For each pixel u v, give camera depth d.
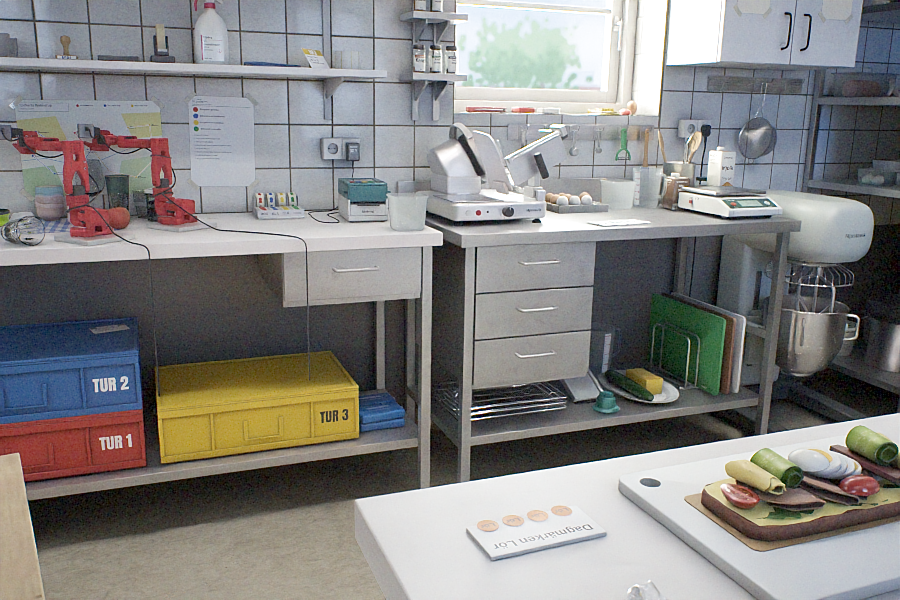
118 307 2.714
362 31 2.800
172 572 2.230
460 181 2.754
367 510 0.714
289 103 2.766
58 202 2.499
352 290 2.389
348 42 2.791
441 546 0.658
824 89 3.582
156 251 2.146
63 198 2.525
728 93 3.404
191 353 2.836
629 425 3.332
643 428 3.303
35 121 2.501
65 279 2.636
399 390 3.160
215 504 2.612
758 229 2.796
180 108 2.644
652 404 2.955
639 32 3.388
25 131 2.289
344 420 2.566
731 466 0.701
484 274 2.477
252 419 2.455
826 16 3.090
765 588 0.587
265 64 2.511
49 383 2.223
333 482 2.780
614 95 3.486
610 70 3.452
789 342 3.157
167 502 2.619
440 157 2.743
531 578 0.615
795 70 3.479
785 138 3.564
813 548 0.642
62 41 2.409
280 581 2.198
